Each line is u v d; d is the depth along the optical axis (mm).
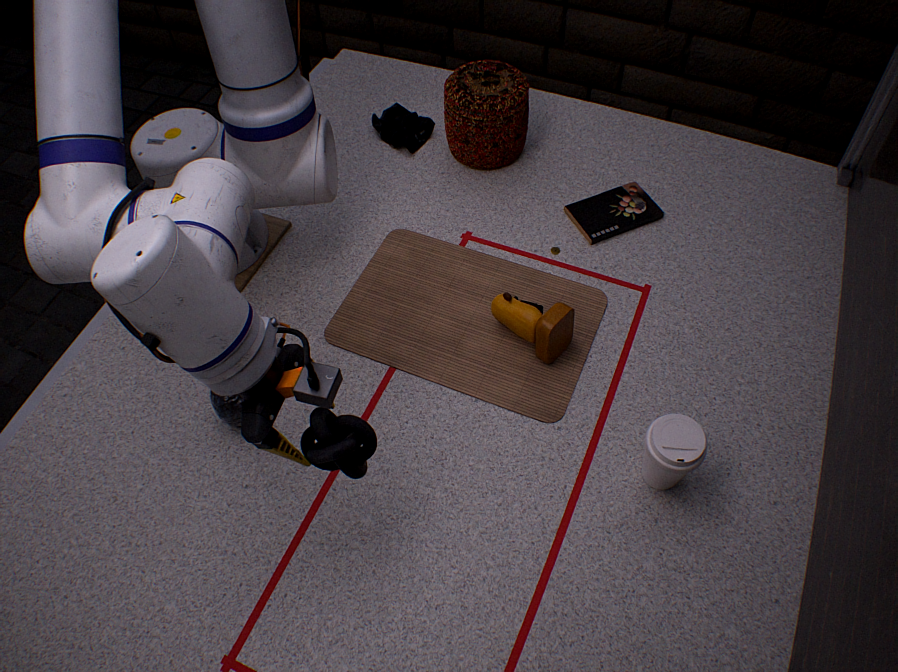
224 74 996
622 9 2047
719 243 1324
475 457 1079
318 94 1647
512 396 1137
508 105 1327
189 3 2734
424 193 1428
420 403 1138
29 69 3099
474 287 1274
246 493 1053
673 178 1435
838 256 1298
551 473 1058
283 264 1326
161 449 1101
